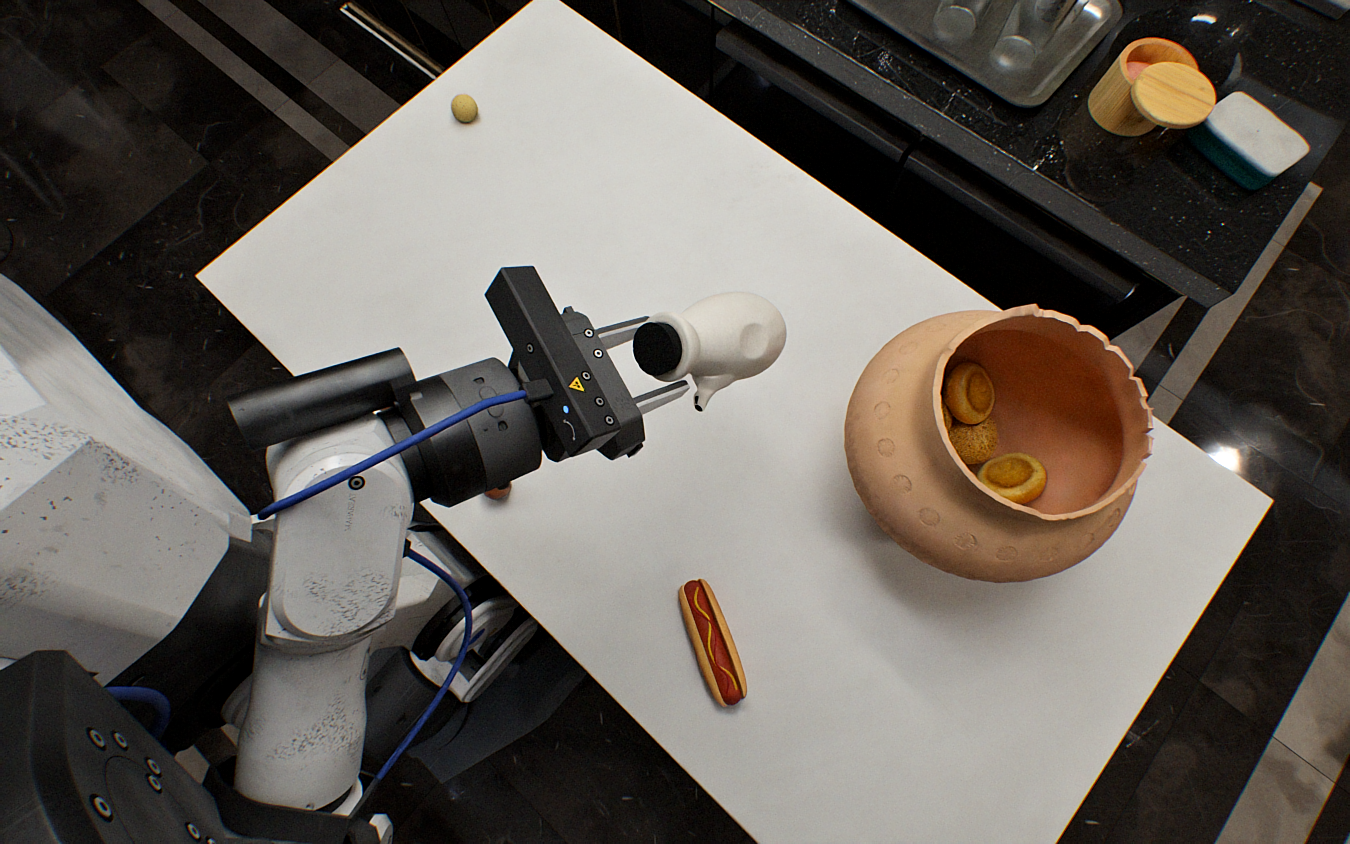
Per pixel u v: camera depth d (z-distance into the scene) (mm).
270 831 361
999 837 676
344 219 925
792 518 782
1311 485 1516
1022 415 757
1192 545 761
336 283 894
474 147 958
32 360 247
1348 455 1535
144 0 2068
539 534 783
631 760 1376
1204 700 1384
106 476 233
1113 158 746
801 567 764
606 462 808
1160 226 718
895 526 616
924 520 590
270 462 378
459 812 1354
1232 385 1594
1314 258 1693
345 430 363
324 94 1936
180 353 1689
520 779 1370
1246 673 1398
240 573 363
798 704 719
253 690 368
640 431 453
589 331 457
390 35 1999
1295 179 732
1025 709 712
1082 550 581
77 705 185
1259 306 1656
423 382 393
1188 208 724
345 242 914
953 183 837
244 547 370
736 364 520
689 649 740
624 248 900
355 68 1963
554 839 1335
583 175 938
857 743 706
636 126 962
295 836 364
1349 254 1694
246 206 1822
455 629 812
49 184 1861
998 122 765
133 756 197
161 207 1828
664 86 983
